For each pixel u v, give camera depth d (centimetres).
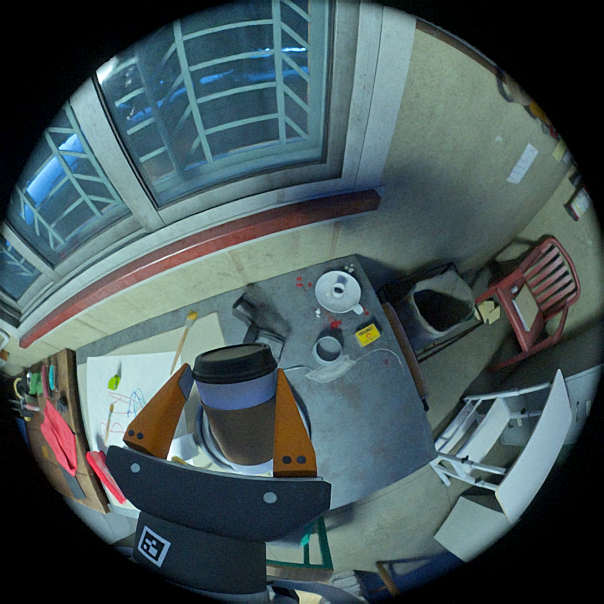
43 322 28.0
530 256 78.3
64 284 29.0
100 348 49.4
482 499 65.4
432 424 106.1
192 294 52.0
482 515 46.8
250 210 35.5
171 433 10.9
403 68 15.4
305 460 8.8
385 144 29.5
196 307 54.8
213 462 38.6
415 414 43.9
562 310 69.7
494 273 142.8
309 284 57.0
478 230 74.1
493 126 24.0
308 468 8.5
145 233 33.1
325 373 48.6
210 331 52.3
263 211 36.6
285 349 50.8
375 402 45.7
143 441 8.2
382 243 60.9
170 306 52.7
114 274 32.4
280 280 57.6
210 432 42.7
